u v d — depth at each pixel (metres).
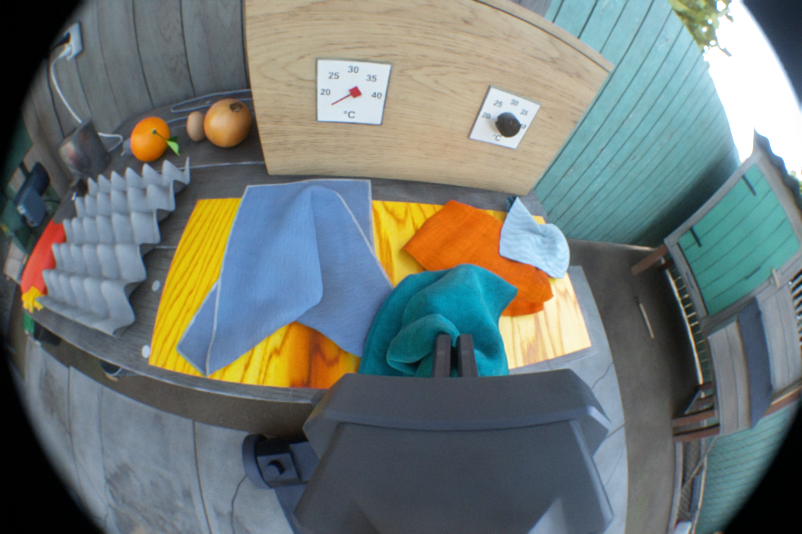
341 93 0.211
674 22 0.232
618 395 0.970
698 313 0.899
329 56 0.176
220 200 0.250
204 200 0.245
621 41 0.410
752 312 0.405
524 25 0.154
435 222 0.295
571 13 0.383
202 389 0.147
